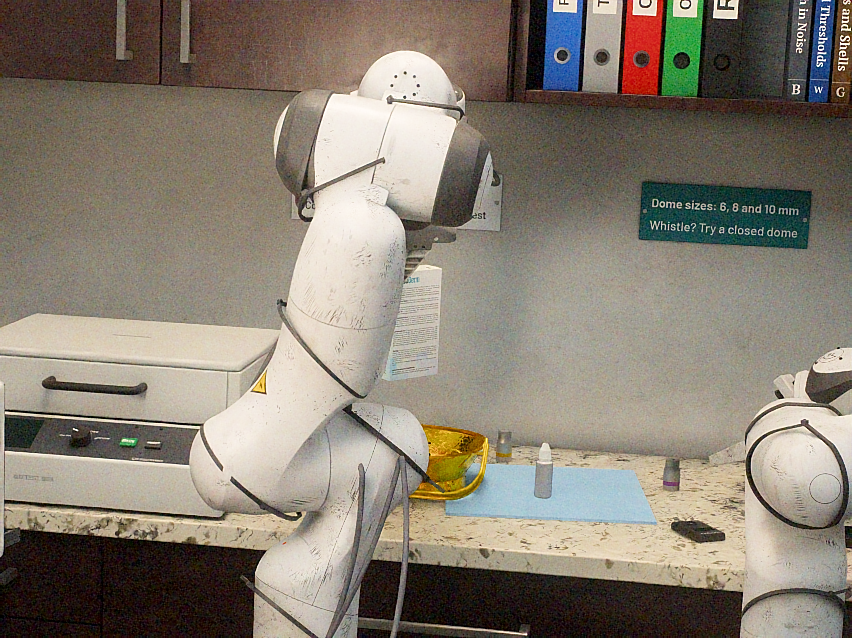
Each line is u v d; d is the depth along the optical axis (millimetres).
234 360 2452
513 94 2551
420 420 2934
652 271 2840
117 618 2435
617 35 2540
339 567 1854
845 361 2348
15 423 2471
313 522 1900
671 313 2845
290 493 1822
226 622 2412
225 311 2956
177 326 2704
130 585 2425
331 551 1854
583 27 2587
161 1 2561
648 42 2535
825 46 2517
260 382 1817
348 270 1711
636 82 2546
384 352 1784
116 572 2425
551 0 2547
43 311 3004
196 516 2408
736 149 2791
